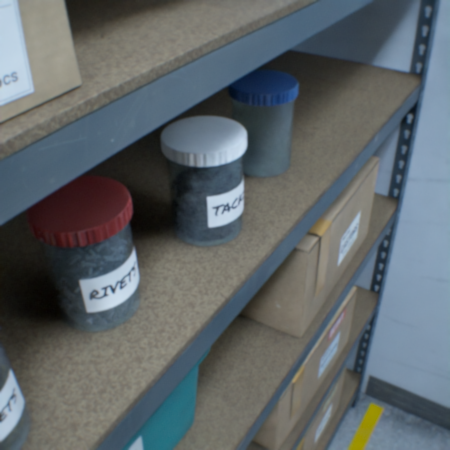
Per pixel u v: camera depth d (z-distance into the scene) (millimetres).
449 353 1452
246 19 430
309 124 883
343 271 1042
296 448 1118
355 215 988
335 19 572
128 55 361
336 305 1001
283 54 1177
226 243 628
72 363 486
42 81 288
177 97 372
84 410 445
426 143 1179
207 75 395
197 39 387
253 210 682
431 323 1433
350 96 979
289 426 1080
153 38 392
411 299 1429
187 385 693
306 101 961
